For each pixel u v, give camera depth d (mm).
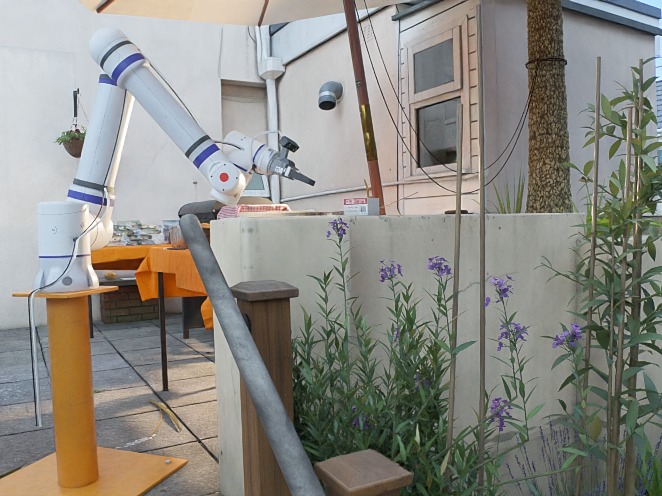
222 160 1832
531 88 3077
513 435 2203
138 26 5322
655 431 2448
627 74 4157
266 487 1248
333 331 1446
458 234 1084
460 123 1074
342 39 4791
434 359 1245
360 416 1293
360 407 1276
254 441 1248
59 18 4976
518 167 3596
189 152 1825
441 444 1146
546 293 2274
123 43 1790
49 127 4969
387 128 4294
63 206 1753
